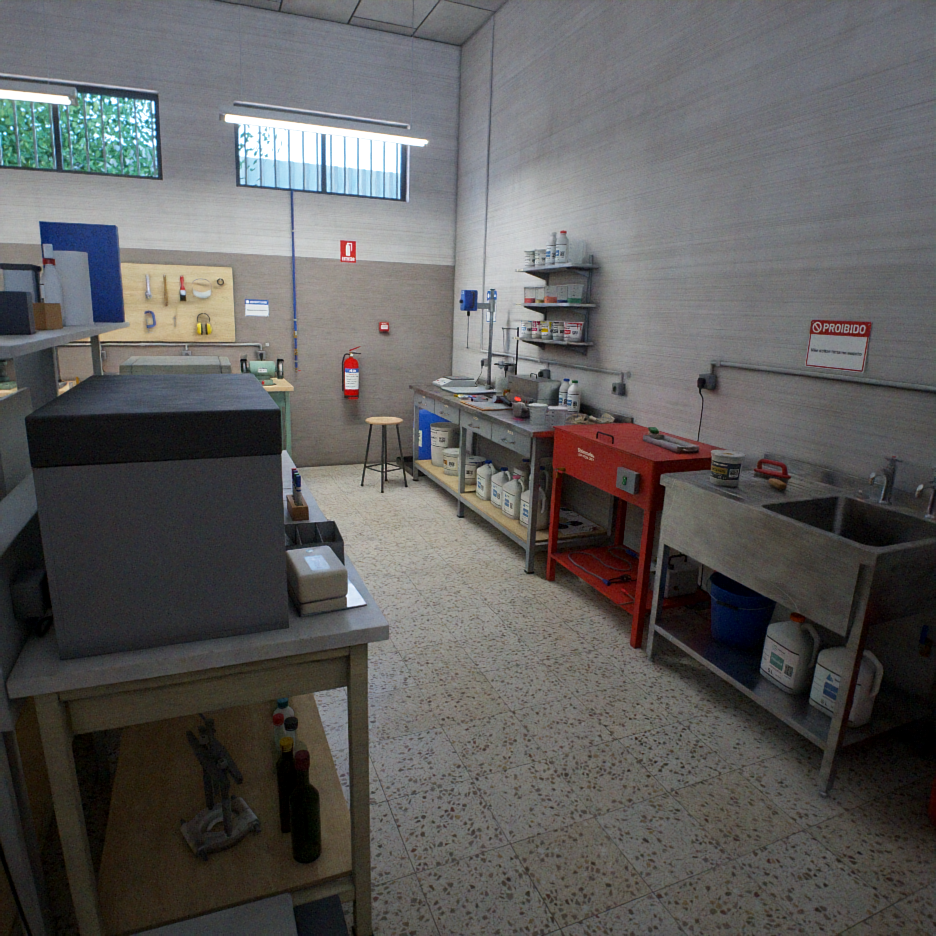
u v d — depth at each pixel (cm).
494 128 537.9
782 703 227.3
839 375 256.0
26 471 191.6
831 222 255.5
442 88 595.4
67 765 117.1
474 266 596.0
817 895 170.5
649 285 365.3
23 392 193.4
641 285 372.0
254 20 523.0
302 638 126.4
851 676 195.7
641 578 294.7
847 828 194.5
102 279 233.2
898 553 187.8
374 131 456.8
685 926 161.3
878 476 244.5
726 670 248.8
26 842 123.6
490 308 525.8
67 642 114.0
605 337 409.1
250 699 132.5
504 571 390.9
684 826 195.1
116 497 111.6
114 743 223.1
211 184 540.9
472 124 579.4
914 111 220.6
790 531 212.0
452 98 601.2
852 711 212.4
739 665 252.6
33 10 464.1
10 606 113.6
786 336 280.4
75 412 108.1
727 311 311.7
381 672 276.3
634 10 358.6
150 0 491.5
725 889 172.5
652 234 359.6
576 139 424.0
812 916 164.0
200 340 563.9
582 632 317.6
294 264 577.8
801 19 259.5
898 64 224.1
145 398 126.8
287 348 598.1
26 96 379.2
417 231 618.9
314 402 619.9
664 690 269.0
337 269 598.6
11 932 132.2
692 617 293.3
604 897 169.6
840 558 195.5
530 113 479.1
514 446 391.7
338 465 643.6
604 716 250.2
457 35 569.0
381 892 169.2
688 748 232.1
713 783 214.1
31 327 133.4
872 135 236.0
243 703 132.1
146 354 552.9
